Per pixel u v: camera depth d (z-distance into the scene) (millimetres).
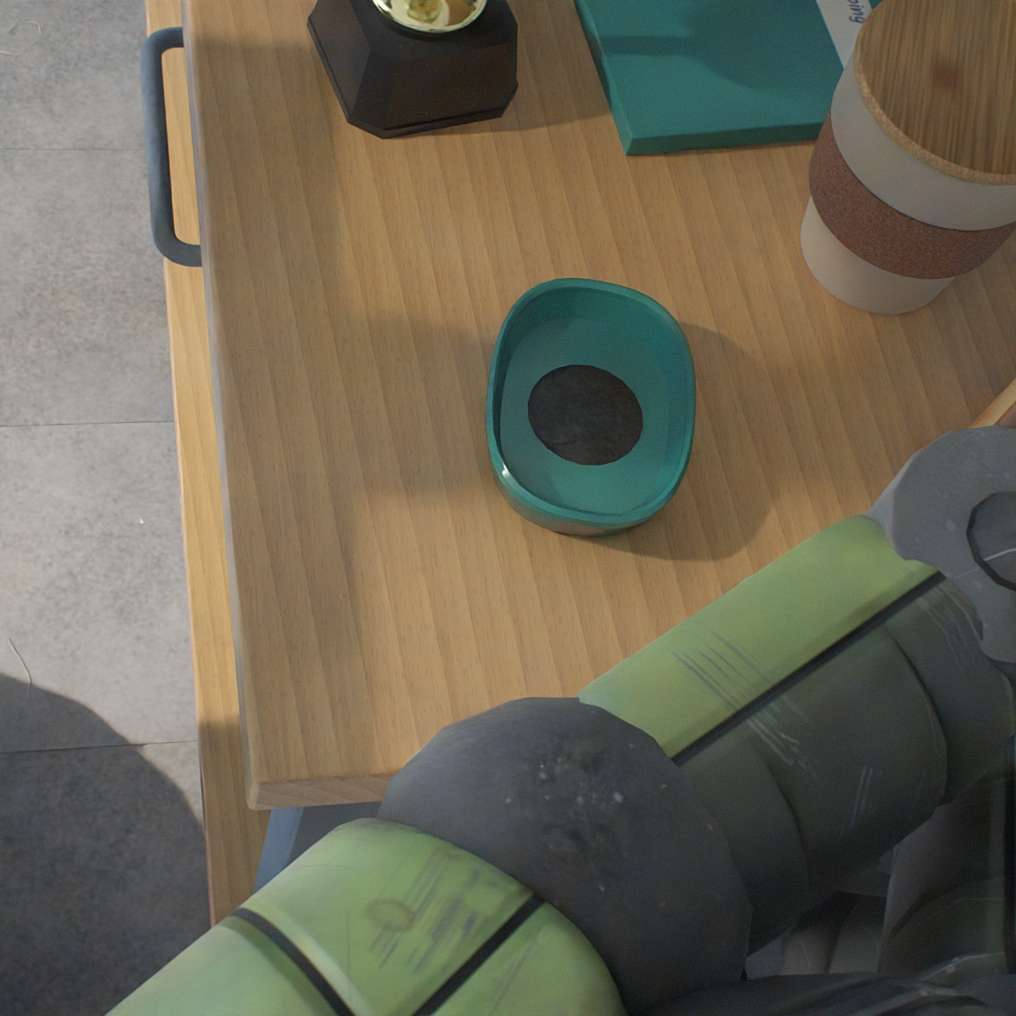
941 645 112
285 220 748
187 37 795
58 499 1667
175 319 1493
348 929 95
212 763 1328
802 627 112
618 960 99
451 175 773
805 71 820
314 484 695
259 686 654
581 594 694
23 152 1833
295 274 737
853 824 109
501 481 684
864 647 111
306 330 726
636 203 784
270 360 716
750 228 789
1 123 1844
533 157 786
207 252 737
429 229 759
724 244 782
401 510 696
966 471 119
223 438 700
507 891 97
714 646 111
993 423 724
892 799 111
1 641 1596
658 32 815
